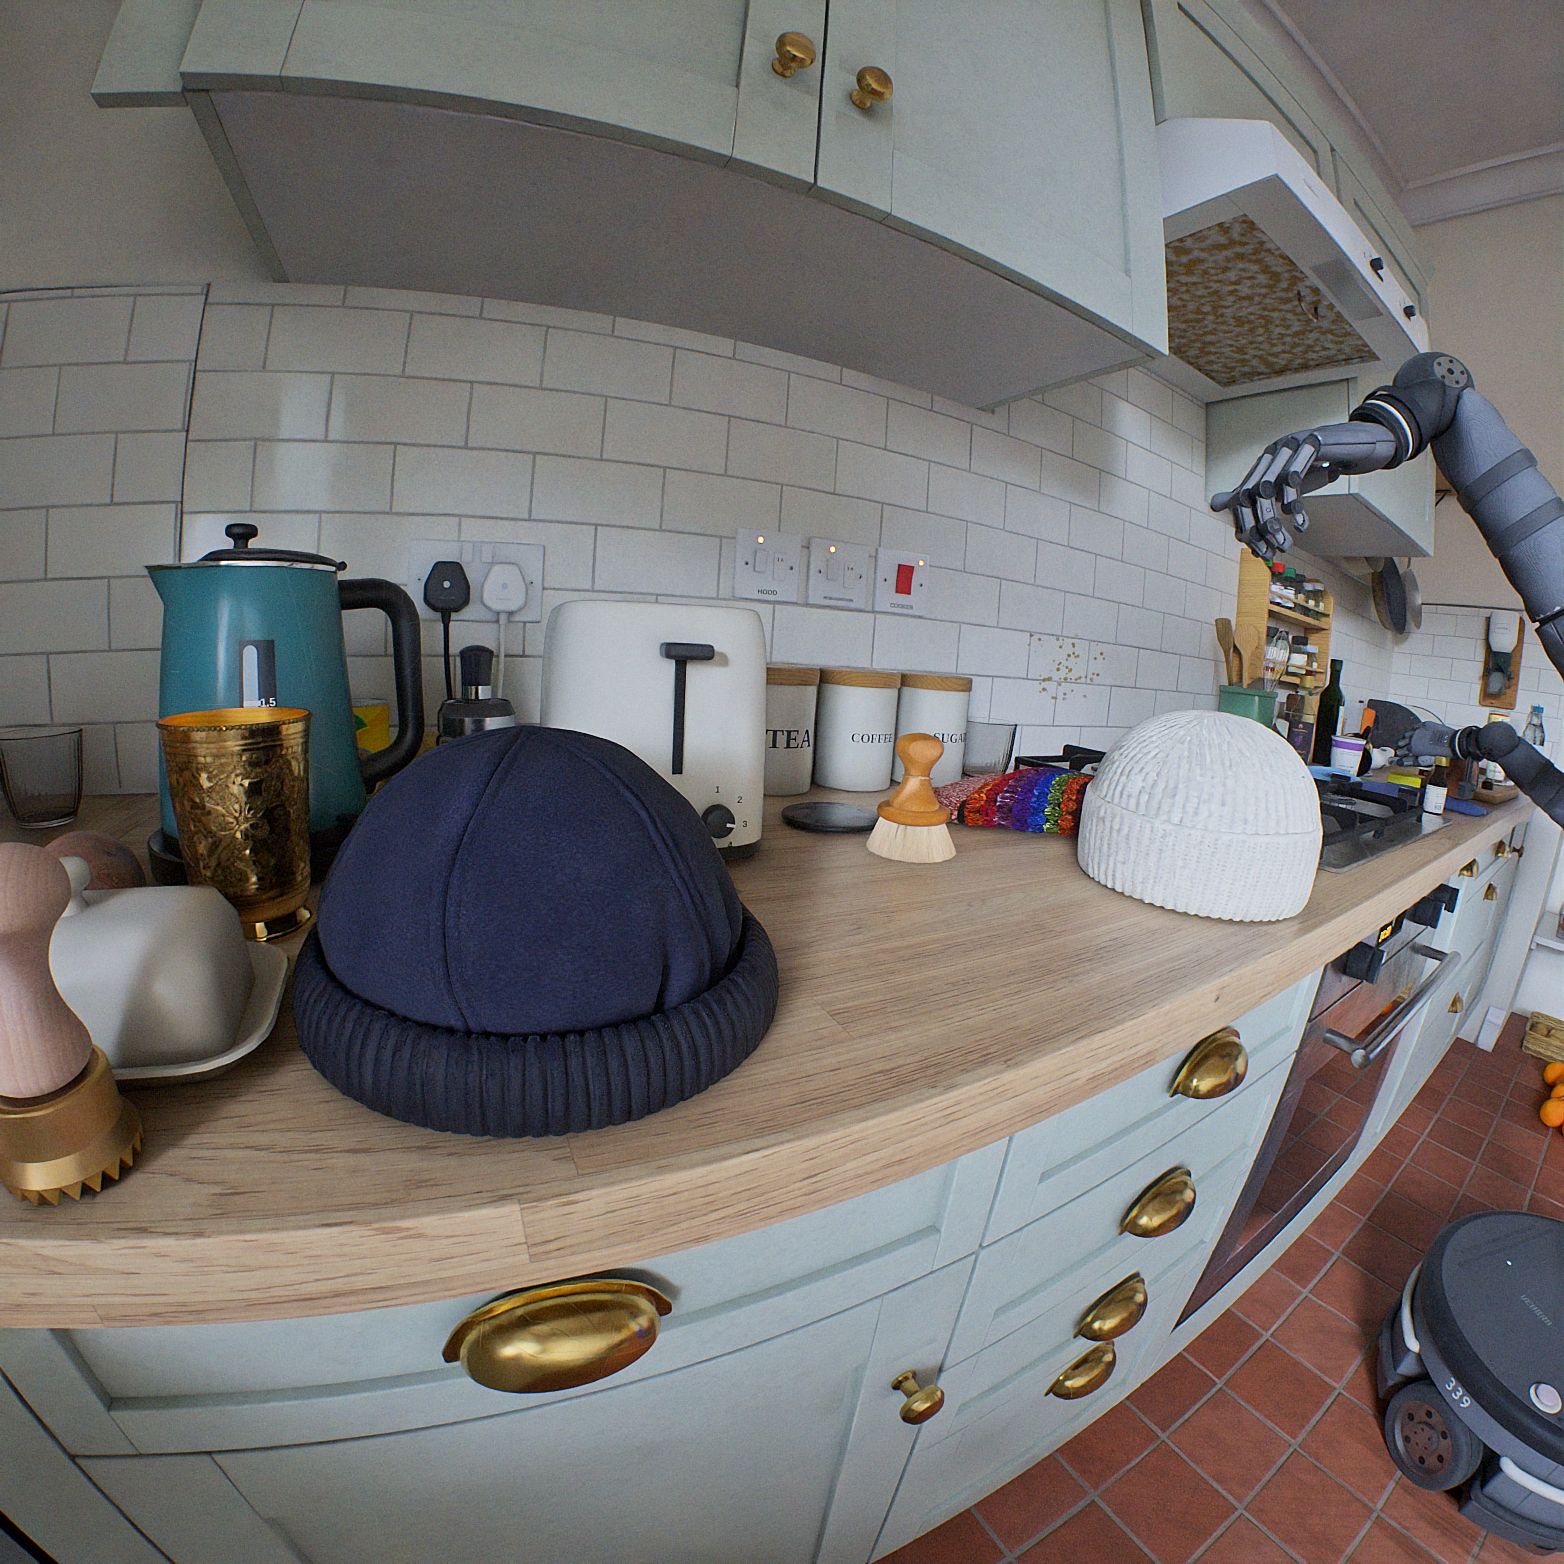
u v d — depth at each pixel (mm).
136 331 448
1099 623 1106
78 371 429
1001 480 955
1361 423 397
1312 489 453
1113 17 519
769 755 736
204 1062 184
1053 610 1049
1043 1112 281
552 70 327
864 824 618
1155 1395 750
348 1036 201
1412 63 966
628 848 246
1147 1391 759
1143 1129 419
